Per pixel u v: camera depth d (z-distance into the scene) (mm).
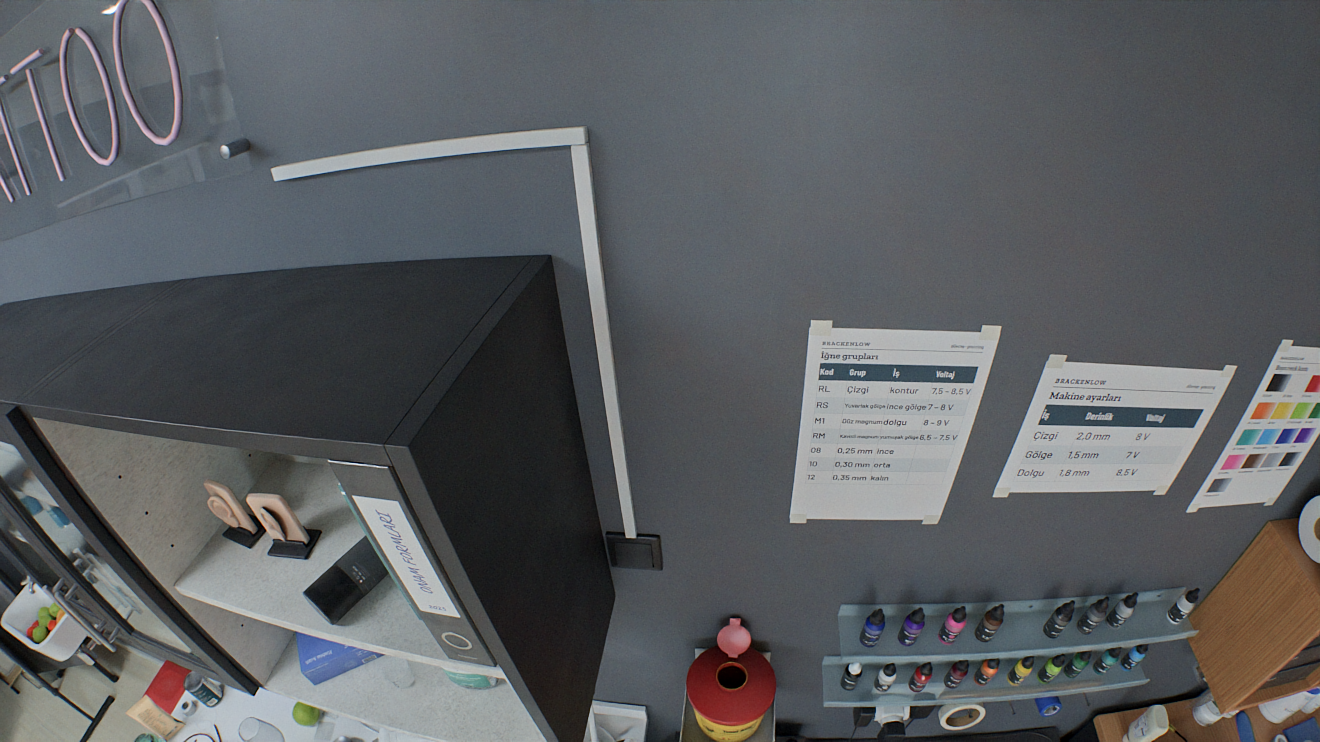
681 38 426
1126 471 630
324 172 513
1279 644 577
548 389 563
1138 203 440
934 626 869
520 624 486
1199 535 688
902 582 802
